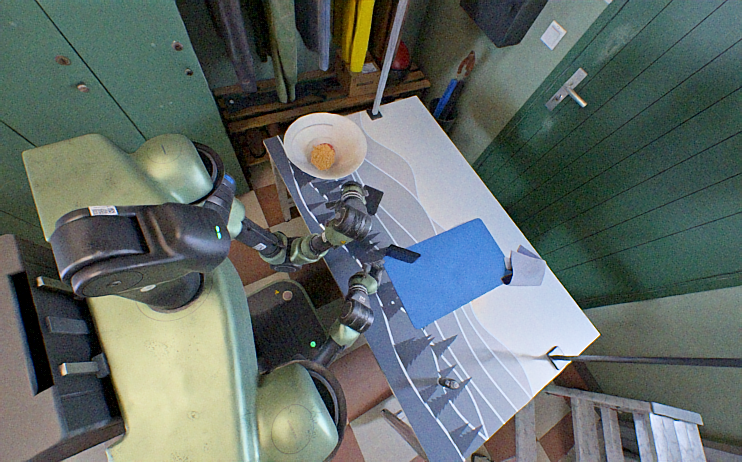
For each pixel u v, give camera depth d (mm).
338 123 1143
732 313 1046
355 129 1126
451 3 1632
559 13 1188
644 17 971
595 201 1321
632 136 1115
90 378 293
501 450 1527
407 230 1117
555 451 1574
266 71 1668
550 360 1004
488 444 1528
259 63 1606
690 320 1167
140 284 246
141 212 249
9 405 238
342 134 1151
